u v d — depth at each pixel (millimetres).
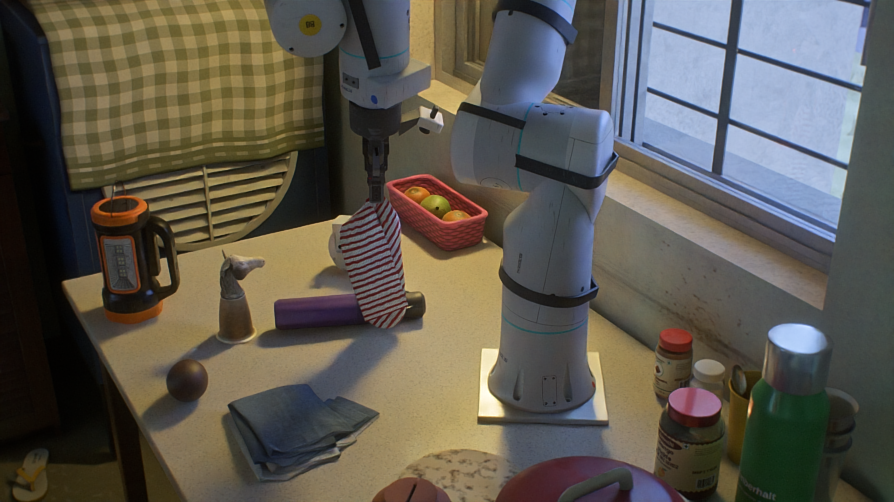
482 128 1364
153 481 2544
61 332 2901
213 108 2361
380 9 1376
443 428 1466
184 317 1748
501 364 1516
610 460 1209
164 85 2280
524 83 1391
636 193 1713
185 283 1858
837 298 1333
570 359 1476
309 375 1589
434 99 2161
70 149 2231
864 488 1366
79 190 2282
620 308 1741
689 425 1272
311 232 2051
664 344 1493
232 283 1647
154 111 2291
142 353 1645
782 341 1118
